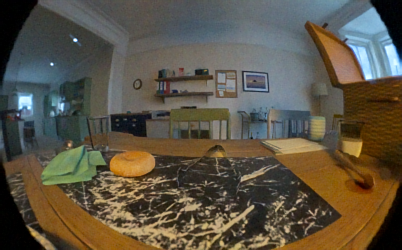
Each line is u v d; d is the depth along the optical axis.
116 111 2.311
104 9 1.074
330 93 1.624
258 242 0.059
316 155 0.215
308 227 0.054
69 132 2.308
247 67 2.161
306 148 0.268
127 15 1.491
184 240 0.067
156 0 1.310
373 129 0.097
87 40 1.710
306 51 1.955
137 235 0.063
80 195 0.083
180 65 2.274
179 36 2.217
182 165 0.224
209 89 2.268
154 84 2.354
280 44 2.026
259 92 2.184
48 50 1.017
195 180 0.170
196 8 1.655
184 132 2.328
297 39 1.949
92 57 2.448
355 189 0.060
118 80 2.282
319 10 0.883
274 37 2.023
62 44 1.251
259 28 2.011
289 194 0.111
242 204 0.112
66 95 2.414
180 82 2.304
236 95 2.215
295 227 0.061
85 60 2.476
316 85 1.719
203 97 2.291
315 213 0.066
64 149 0.207
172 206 0.111
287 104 2.144
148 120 1.841
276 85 2.135
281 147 0.297
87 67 2.516
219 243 0.064
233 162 0.235
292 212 0.081
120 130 2.067
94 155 0.194
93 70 2.495
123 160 0.164
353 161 0.114
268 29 1.986
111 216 0.075
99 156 0.200
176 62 2.275
